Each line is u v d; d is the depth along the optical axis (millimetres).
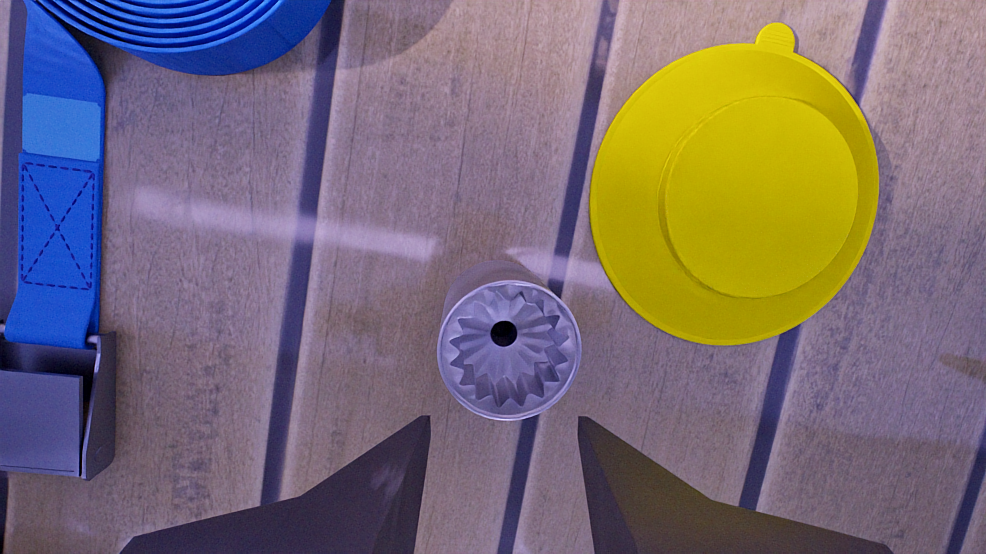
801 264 168
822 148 163
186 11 137
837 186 165
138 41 139
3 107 160
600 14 169
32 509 180
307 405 181
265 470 184
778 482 199
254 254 172
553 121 173
